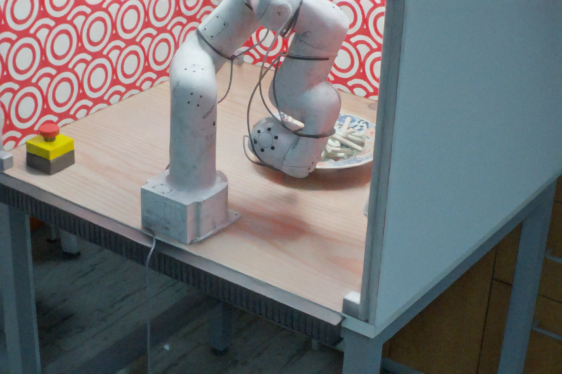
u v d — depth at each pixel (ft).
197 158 6.381
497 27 5.919
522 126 6.665
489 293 8.885
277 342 10.336
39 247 11.619
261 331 10.482
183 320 9.398
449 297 9.111
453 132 5.834
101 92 7.982
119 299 10.837
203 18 8.703
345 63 8.428
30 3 7.136
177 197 6.386
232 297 6.159
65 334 10.267
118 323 10.476
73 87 7.723
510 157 6.646
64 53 7.545
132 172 7.189
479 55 5.826
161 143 7.588
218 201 6.496
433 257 6.110
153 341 9.123
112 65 7.992
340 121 7.671
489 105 6.137
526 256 7.889
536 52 6.510
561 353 8.685
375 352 5.984
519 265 7.949
